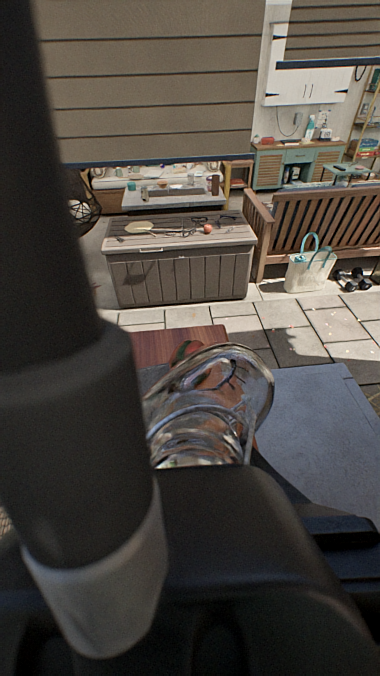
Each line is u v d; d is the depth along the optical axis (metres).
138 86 1.462
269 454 0.611
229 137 1.663
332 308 2.361
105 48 1.354
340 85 3.647
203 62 1.422
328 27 1.383
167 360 0.620
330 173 4.184
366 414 0.700
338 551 0.097
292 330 2.181
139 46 1.360
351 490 0.557
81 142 1.609
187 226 2.210
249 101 1.553
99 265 2.958
